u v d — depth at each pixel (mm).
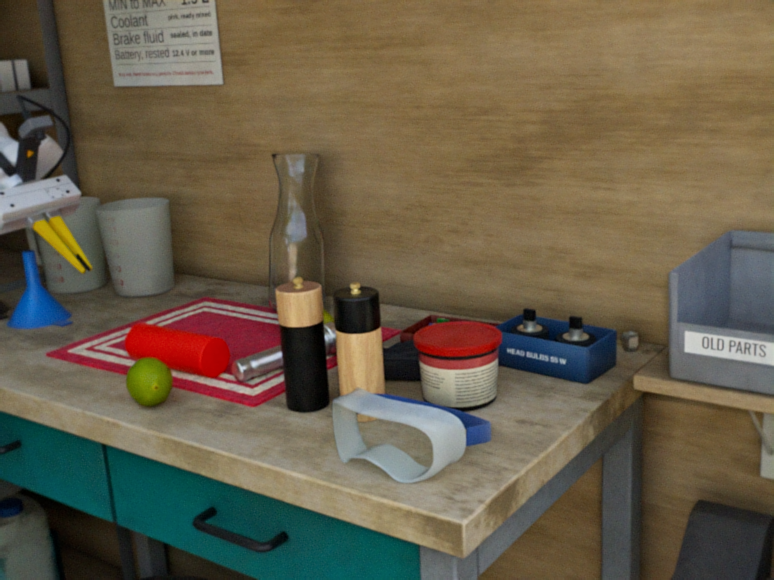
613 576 1401
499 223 1428
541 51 1318
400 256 1553
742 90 1175
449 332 1166
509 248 1429
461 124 1423
